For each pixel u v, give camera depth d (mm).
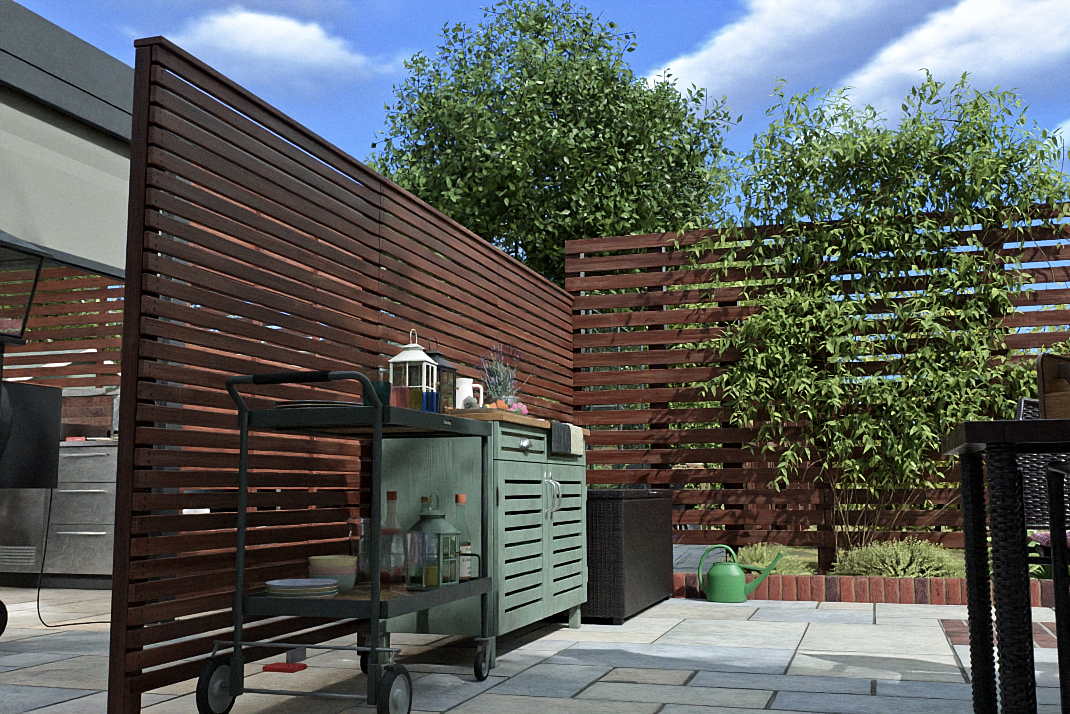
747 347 6137
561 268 24971
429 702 3023
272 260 3331
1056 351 5749
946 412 5794
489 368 5188
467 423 3266
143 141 2806
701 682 3309
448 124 21516
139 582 2696
